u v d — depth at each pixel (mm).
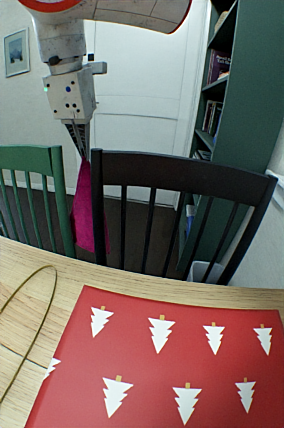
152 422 95
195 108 1128
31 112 1341
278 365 127
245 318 186
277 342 151
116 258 1172
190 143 1295
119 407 106
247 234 354
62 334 162
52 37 156
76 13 105
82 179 410
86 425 87
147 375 134
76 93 237
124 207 380
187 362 146
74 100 248
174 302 210
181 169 320
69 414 93
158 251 1251
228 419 90
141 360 148
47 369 126
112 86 1194
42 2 74
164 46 948
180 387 123
